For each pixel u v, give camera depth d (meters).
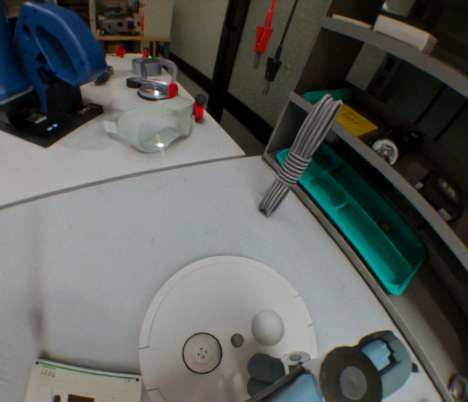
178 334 0.124
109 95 0.435
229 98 0.750
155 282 0.186
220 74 0.760
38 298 0.140
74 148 0.281
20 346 0.109
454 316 0.189
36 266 0.157
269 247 0.248
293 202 0.317
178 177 0.292
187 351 0.118
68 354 0.121
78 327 0.138
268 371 0.081
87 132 0.316
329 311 0.205
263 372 0.083
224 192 0.293
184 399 0.097
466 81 0.092
